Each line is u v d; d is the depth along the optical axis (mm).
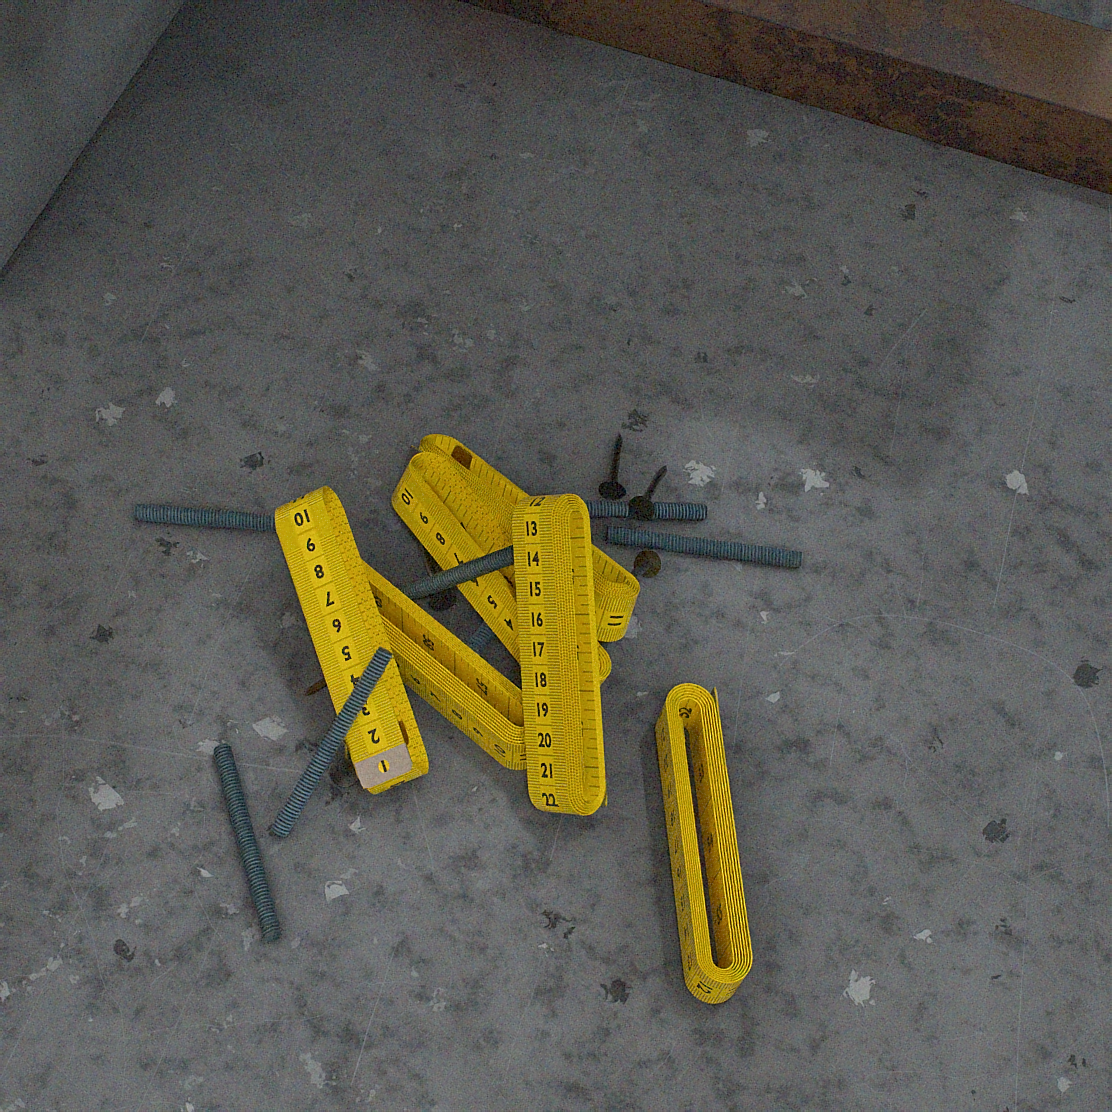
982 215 832
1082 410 781
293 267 806
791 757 699
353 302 798
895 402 780
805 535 747
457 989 651
